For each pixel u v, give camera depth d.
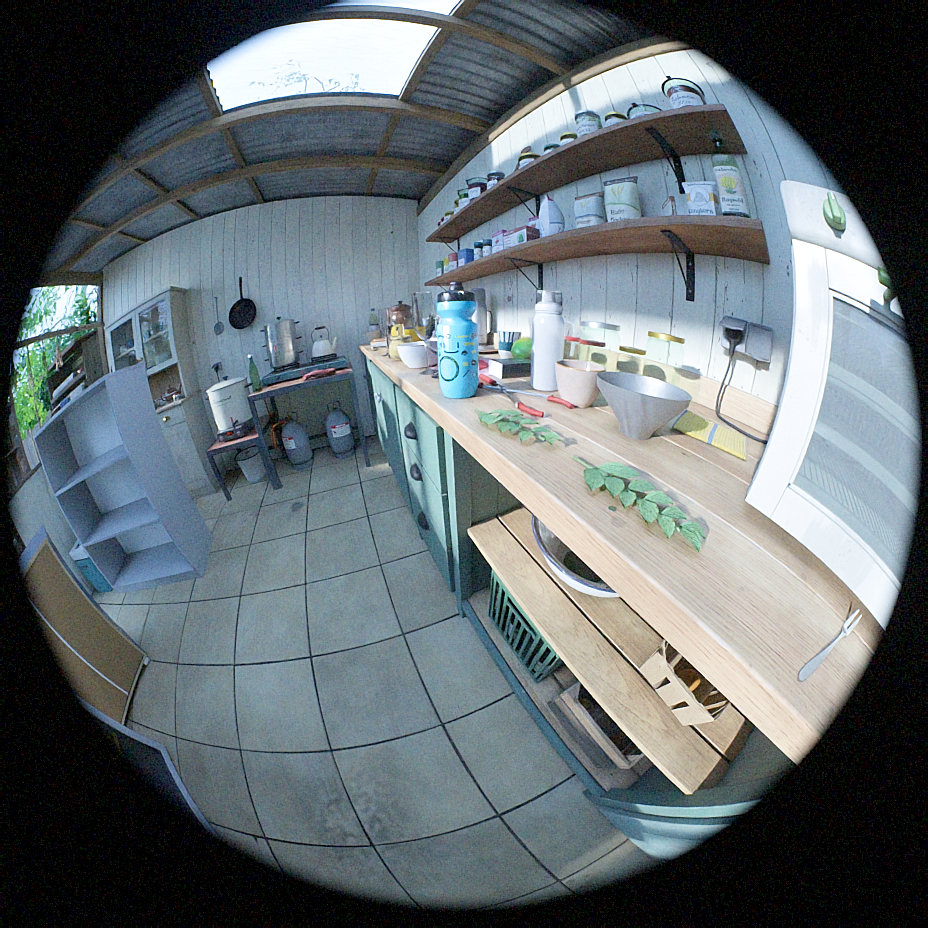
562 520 0.207
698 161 0.180
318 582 1.046
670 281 0.453
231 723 0.325
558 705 0.438
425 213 1.639
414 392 0.565
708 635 0.083
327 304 1.842
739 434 0.302
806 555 0.081
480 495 0.687
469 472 0.620
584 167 0.437
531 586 0.525
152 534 0.862
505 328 1.188
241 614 0.792
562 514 0.206
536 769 0.365
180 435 1.304
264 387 1.583
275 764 0.259
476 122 0.647
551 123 0.440
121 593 0.487
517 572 0.563
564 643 0.393
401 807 0.241
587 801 0.207
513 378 0.610
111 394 0.393
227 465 1.917
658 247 0.406
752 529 0.137
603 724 0.389
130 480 0.707
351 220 1.577
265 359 1.778
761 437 0.305
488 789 0.317
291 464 2.055
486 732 0.510
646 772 0.200
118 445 0.609
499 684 0.671
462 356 0.427
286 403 2.019
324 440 2.323
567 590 0.503
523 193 0.688
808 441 0.083
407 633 0.865
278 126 0.397
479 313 1.173
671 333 0.509
